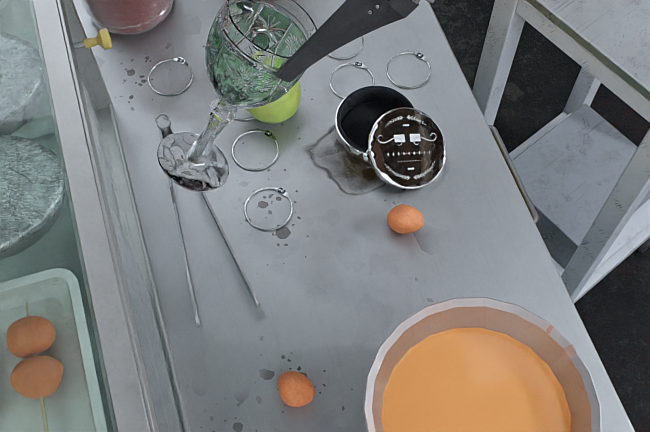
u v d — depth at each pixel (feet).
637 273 5.959
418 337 2.592
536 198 5.045
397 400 2.532
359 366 2.755
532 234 2.967
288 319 2.832
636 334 5.753
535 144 5.218
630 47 3.438
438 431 2.489
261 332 2.811
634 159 3.665
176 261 2.933
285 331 2.812
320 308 2.848
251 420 2.678
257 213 3.016
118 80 3.288
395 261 2.925
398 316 2.833
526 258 2.925
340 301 2.859
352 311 2.842
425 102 3.227
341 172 3.088
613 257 5.276
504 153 3.453
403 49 3.344
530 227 2.980
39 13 2.132
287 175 3.086
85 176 1.913
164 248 2.956
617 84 3.477
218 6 3.453
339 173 3.086
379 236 2.969
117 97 3.251
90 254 1.824
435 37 3.370
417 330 2.566
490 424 2.497
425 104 3.223
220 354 2.778
